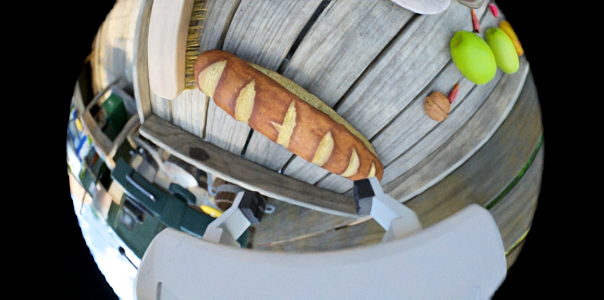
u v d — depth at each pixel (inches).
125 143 33.98
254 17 4.13
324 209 11.50
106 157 14.90
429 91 5.74
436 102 5.22
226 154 9.61
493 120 3.96
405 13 3.35
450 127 7.09
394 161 10.00
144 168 29.56
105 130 23.70
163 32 2.55
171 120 8.10
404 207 2.30
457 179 7.94
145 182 8.33
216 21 4.00
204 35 4.37
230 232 3.05
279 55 5.42
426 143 8.37
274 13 4.07
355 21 4.15
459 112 6.11
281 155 9.95
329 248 18.33
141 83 4.65
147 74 4.86
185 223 9.86
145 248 59.52
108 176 19.84
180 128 8.48
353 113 7.32
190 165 40.37
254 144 9.32
